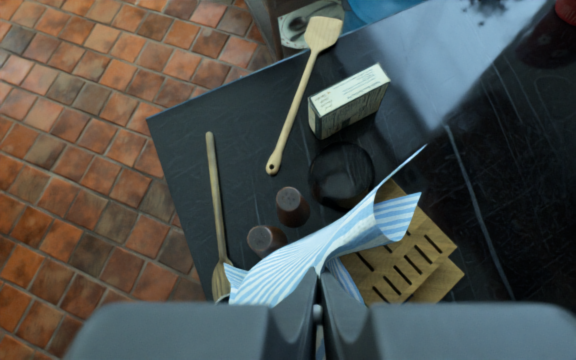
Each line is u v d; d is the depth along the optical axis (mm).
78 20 1719
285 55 1416
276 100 533
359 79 432
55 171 1498
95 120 1552
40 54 1680
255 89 541
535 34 529
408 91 519
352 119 486
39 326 1321
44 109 1590
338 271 230
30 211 1454
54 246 1404
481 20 543
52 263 1383
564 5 517
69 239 1406
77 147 1526
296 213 407
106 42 1667
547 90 502
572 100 495
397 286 318
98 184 1463
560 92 499
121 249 1377
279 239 419
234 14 1651
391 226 161
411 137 499
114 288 1341
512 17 540
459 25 544
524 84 507
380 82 429
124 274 1348
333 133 502
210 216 491
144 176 1456
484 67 520
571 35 523
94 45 1668
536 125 489
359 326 73
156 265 1350
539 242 445
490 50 527
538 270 436
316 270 131
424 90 518
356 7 912
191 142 525
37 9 1761
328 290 104
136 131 1520
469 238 454
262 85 542
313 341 105
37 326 1321
